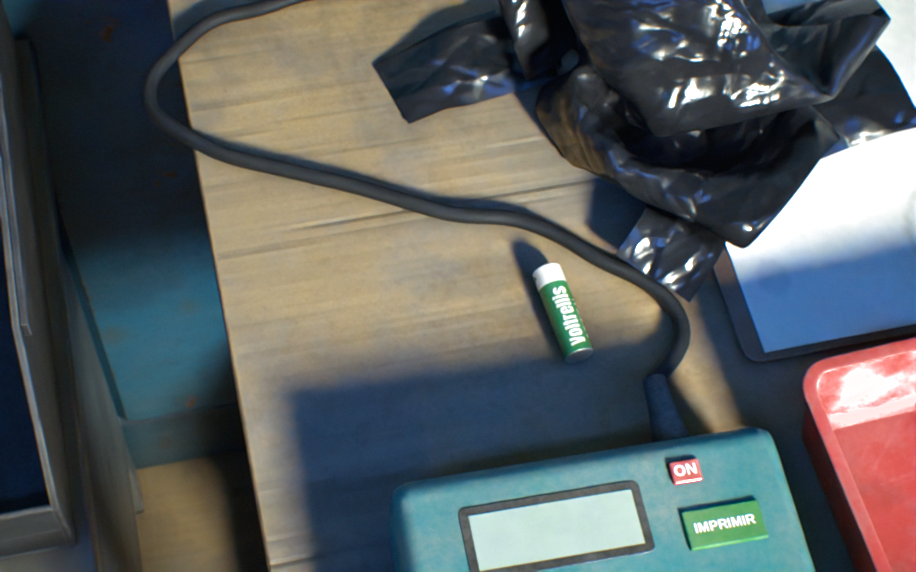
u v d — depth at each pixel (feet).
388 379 2.361
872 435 2.347
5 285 2.942
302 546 2.224
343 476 2.280
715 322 2.439
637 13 2.380
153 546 5.262
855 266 2.488
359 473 2.284
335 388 2.349
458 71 2.630
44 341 2.757
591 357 2.398
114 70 3.428
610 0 2.382
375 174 2.541
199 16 2.680
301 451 2.296
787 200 2.423
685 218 2.441
